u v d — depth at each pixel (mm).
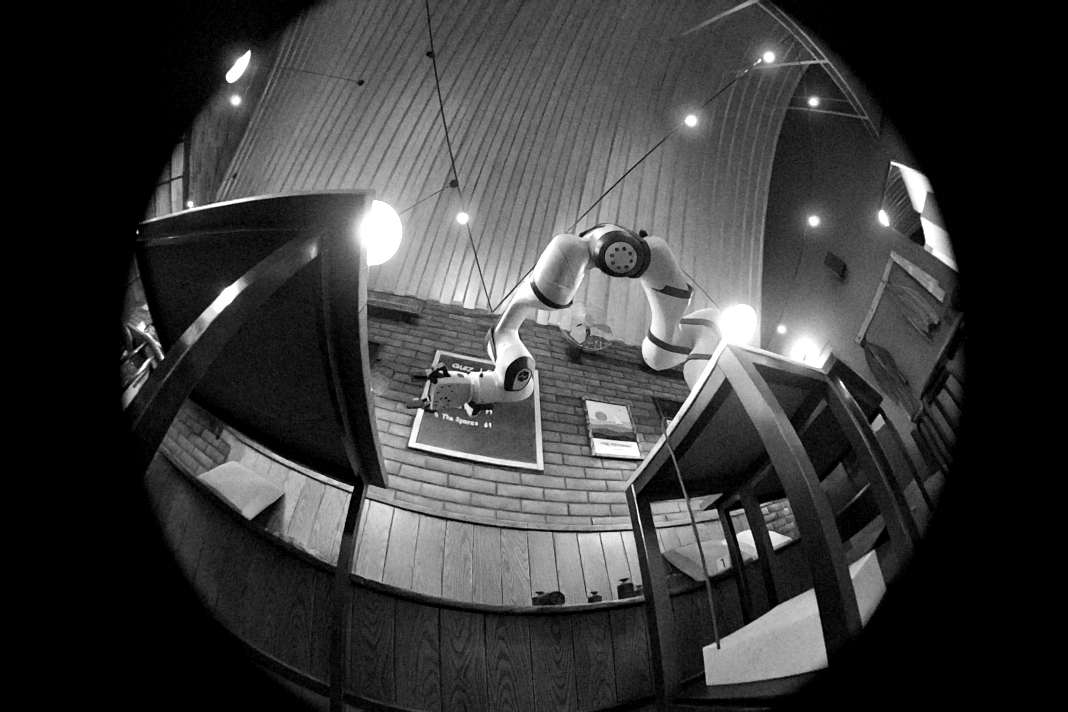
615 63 2239
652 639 330
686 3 1173
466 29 1781
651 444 1874
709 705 119
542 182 2717
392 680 281
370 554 837
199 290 297
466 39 1910
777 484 911
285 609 292
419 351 1941
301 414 521
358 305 387
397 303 2063
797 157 2264
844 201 1657
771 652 137
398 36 1646
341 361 436
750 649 175
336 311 383
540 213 2724
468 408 881
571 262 678
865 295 1581
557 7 1602
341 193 287
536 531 1191
